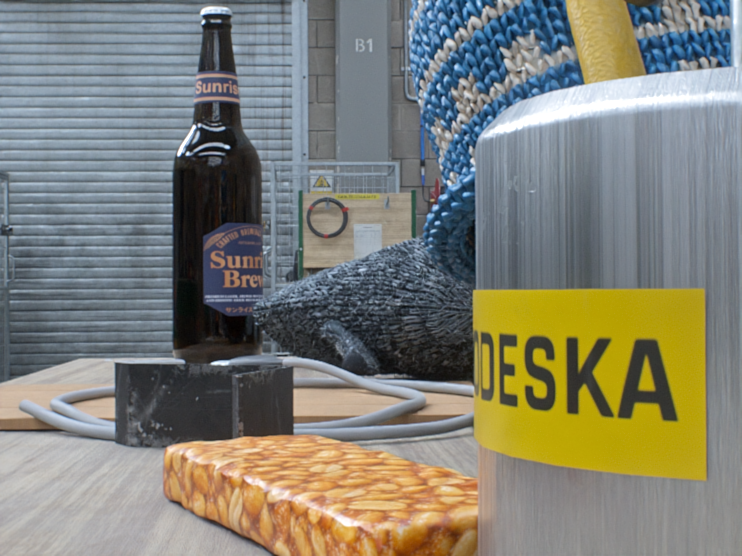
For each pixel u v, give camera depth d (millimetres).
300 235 6383
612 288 143
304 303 631
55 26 8320
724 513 135
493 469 163
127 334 8317
